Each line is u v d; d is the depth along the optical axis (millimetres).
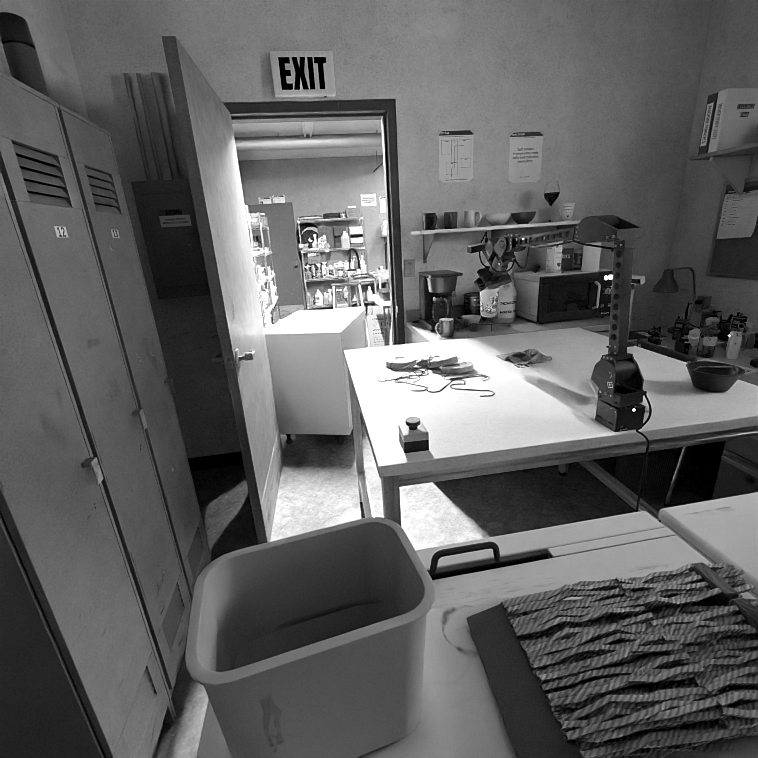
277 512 2360
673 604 486
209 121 1733
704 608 486
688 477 2432
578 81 2481
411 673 374
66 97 1956
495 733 407
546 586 569
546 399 1369
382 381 1605
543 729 389
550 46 2397
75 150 1104
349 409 3076
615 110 2568
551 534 663
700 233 2704
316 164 7739
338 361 2836
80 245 1076
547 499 2319
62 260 989
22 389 808
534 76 2433
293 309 8144
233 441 2840
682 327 2354
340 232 7992
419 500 2383
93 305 1107
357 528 459
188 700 1411
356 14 2197
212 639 380
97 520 1012
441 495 2415
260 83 2223
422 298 2550
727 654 426
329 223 8101
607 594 501
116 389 1180
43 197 959
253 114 2278
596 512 2191
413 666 372
